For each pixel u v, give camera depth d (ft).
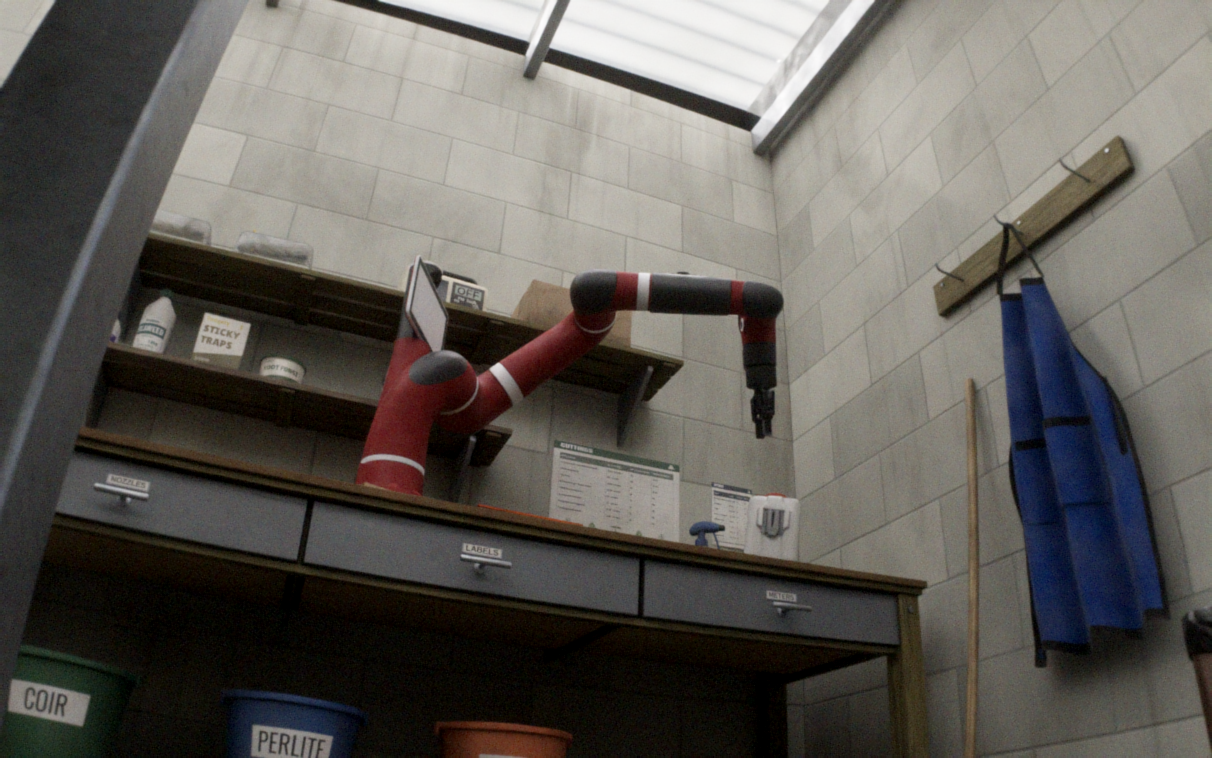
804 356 9.891
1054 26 6.782
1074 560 5.255
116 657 6.227
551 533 5.671
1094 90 6.247
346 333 8.231
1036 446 5.967
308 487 5.179
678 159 11.049
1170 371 5.205
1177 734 4.537
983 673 6.244
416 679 7.105
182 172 8.262
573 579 5.653
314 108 9.227
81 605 6.278
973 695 5.685
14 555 0.493
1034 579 5.570
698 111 11.891
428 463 7.993
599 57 11.404
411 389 5.925
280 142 8.866
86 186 0.563
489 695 7.281
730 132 11.702
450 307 7.784
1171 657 4.731
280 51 9.394
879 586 6.499
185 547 4.821
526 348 6.867
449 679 7.212
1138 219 5.667
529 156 10.097
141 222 0.662
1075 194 6.215
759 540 6.489
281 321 8.019
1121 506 5.022
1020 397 6.146
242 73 9.062
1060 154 6.537
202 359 7.116
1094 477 5.436
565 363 6.922
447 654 7.300
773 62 11.526
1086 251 6.120
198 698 6.354
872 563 7.899
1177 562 4.860
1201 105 5.217
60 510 4.573
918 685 6.277
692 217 10.677
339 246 8.607
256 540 4.974
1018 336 6.345
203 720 6.297
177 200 8.112
